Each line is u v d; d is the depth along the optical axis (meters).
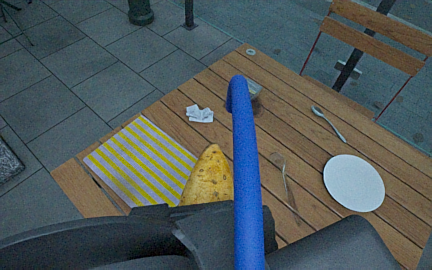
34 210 1.242
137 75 1.802
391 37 0.955
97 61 1.852
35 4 2.193
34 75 1.733
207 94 0.741
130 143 0.627
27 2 2.202
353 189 0.598
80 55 1.875
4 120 1.515
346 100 1.163
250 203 0.057
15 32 1.969
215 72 0.796
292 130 0.692
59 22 2.075
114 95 1.686
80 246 0.062
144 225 0.066
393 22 0.930
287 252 0.103
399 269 0.089
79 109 1.602
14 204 1.249
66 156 1.417
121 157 0.604
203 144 0.646
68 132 1.503
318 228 0.550
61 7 2.194
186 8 2.037
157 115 0.686
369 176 0.617
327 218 0.564
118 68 1.827
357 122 0.725
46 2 2.221
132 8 2.033
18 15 2.091
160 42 2.021
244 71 0.806
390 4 1.151
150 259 0.055
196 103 0.723
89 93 1.680
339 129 0.706
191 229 0.079
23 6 2.166
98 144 0.623
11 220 1.207
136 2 1.986
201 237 0.078
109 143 0.622
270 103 0.740
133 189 0.563
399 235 0.553
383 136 0.704
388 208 0.587
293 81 0.798
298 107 0.740
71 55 1.868
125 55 1.908
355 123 0.723
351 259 0.094
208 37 2.100
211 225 0.083
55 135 1.485
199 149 0.637
